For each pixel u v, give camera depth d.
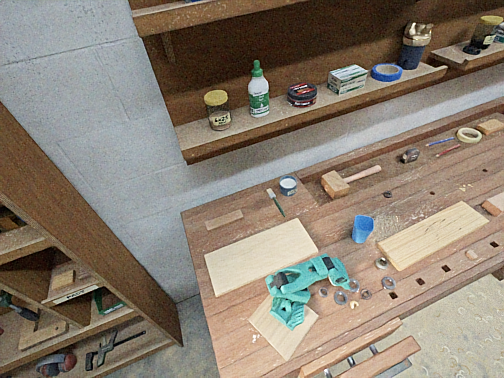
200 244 1.036
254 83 0.789
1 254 0.677
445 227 0.964
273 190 1.196
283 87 0.937
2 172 0.576
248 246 0.990
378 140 1.400
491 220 0.990
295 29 0.815
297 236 1.000
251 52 0.811
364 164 1.331
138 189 1.019
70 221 0.786
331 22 0.844
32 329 1.081
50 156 0.810
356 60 0.979
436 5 0.952
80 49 0.664
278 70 0.886
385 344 1.484
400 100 1.254
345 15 0.847
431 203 1.068
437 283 0.853
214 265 0.950
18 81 0.659
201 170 1.076
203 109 0.876
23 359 1.009
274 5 0.591
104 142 0.846
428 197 1.090
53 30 0.621
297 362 0.741
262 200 1.162
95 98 0.751
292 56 0.871
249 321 0.823
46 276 0.934
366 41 0.941
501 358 1.393
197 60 0.766
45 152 0.797
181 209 1.182
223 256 0.971
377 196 1.118
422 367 1.398
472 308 1.567
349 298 0.846
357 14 0.860
